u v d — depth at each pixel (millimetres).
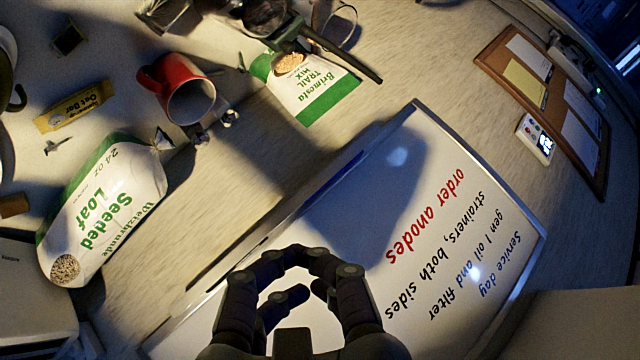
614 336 142
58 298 233
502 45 603
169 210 419
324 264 181
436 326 348
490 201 424
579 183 459
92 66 206
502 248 392
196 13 273
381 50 567
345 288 146
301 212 406
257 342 149
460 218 412
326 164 456
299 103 408
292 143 469
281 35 284
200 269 386
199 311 350
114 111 279
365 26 602
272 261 185
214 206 424
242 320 117
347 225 406
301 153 462
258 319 172
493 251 391
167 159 445
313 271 194
